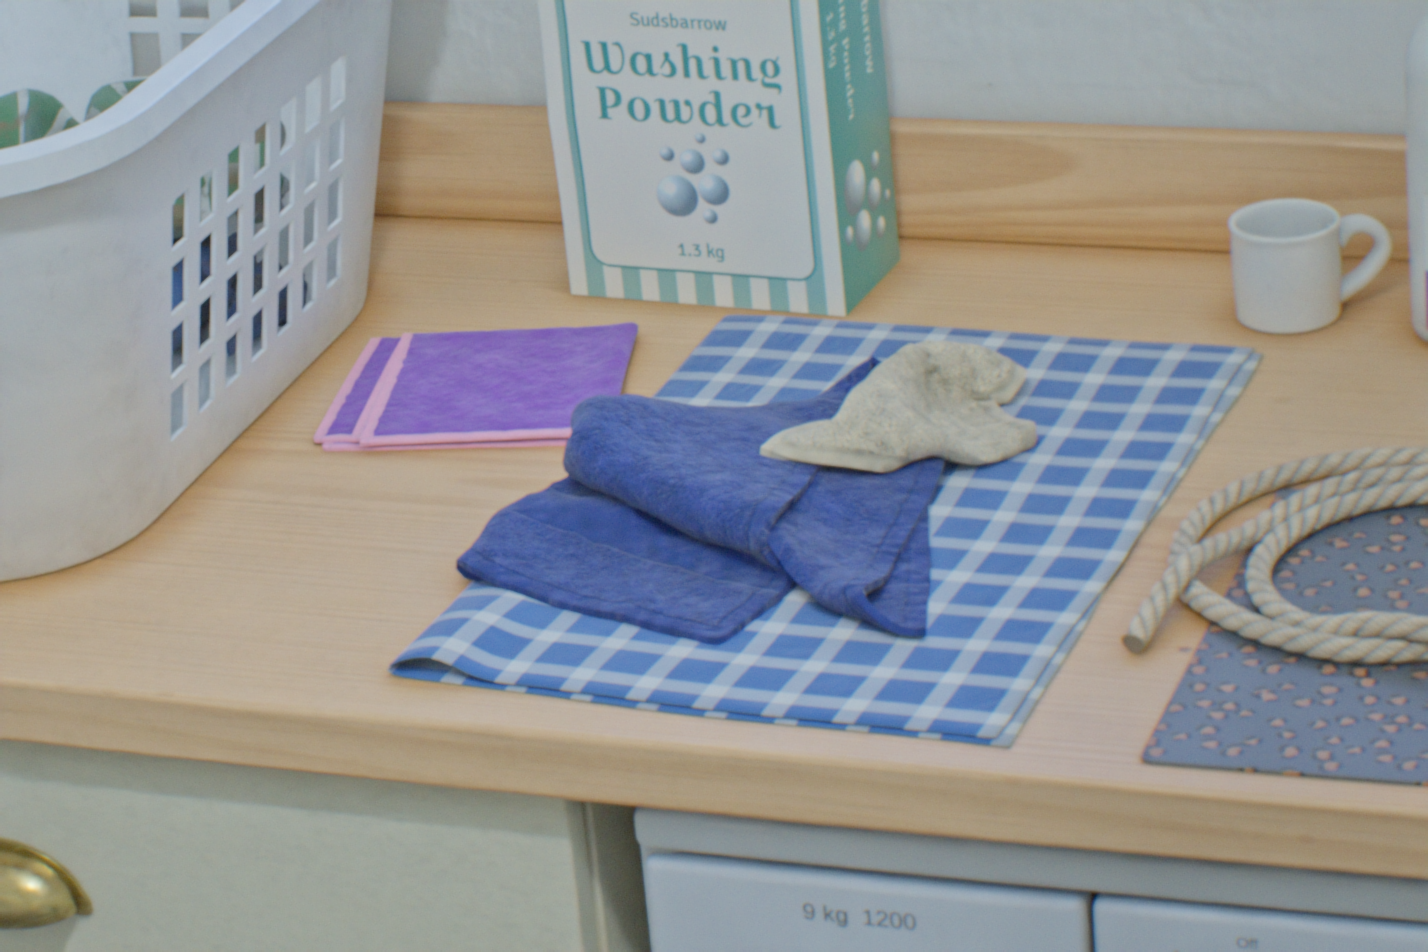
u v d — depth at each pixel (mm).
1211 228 2348
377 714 1963
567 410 2244
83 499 2135
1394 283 2281
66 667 2049
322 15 2280
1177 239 2360
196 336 2198
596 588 2042
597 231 2391
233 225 2525
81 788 2076
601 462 2086
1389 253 2245
